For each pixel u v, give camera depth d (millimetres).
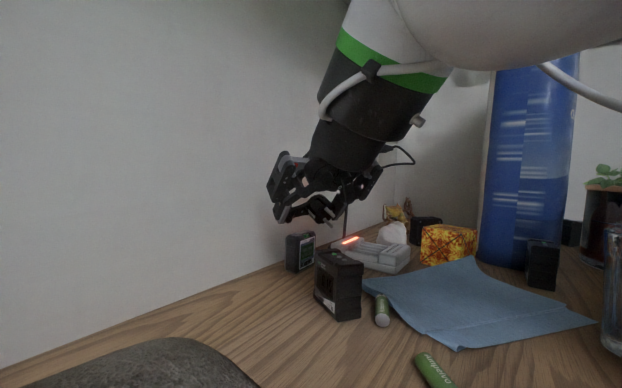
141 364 163
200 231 344
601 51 672
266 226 443
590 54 683
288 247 415
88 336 251
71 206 238
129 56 265
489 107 495
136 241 284
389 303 323
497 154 474
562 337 274
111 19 251
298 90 483
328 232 609
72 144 235
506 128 464
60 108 227
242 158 391
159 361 168
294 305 321
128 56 265
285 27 443
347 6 600
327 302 304
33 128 215
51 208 228
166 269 312
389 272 428
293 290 360
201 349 189
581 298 365
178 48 304
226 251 380
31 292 222
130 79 268
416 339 263
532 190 446
